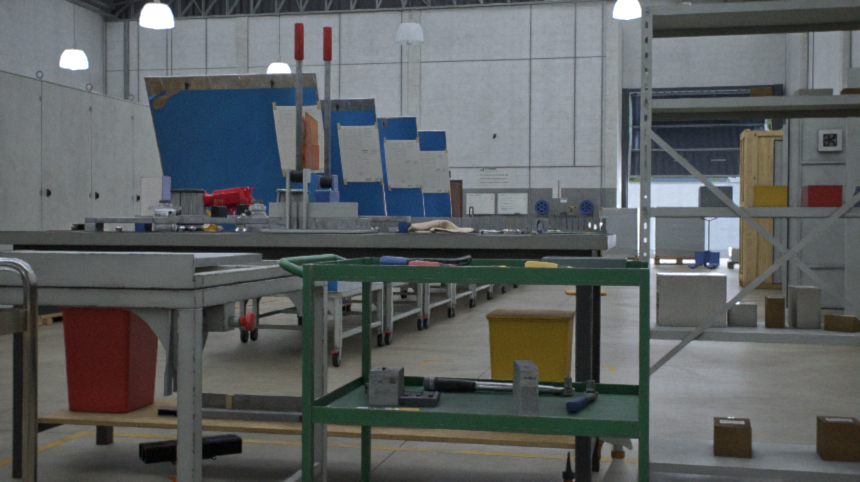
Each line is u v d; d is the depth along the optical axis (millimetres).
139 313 2179
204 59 28174
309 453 2262
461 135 26668
